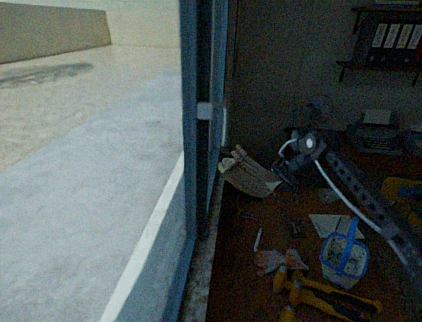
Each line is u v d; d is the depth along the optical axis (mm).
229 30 1039
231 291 908
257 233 1161
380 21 1694
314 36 2043
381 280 966
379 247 2047
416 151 1959
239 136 2578
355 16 1940
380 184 2647
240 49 2164
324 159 679
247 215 1267
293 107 2329
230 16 1013
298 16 1988
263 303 873
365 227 2245
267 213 1285
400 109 2241
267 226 1203
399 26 1695
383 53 1787
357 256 992
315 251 1080
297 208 1327
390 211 506
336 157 618
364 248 962
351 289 929
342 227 1202
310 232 1177
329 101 2286
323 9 1944
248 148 2635
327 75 2178
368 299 864
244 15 2033
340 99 2264
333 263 1023
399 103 2217
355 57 2001
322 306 815
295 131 761
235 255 1048
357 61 1957
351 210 2446
